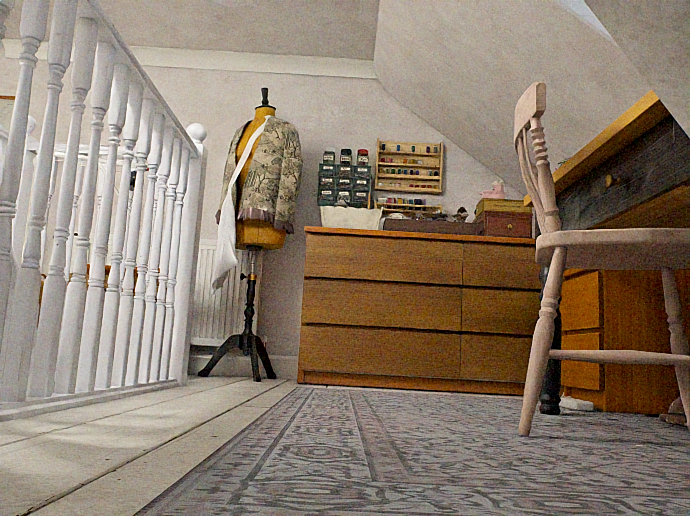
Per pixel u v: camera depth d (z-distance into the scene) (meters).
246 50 3.671
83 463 0.779
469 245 3.088
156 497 0.606
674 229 1.294
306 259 3.066
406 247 3.082
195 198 2.459
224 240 3.139
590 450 1.132
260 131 3.310
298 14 3.243
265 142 3.257
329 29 3.367
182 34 3.524
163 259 2.188
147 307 2.043
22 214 2.485
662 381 2.182
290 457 0.881
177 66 3.751
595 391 2.308
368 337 3.011
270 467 0.797
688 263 1.513
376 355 2.998
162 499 0.601
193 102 3.728
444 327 3.023
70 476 0.701
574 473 0.881
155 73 3.753
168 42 3.626
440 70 3.078
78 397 1.461
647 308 2.221
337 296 3.040
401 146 3.695
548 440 1.249
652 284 2.235
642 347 2.199
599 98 2.421
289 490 0.671
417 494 0.688
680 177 1.221
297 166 3.241
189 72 3.757
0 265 1.124
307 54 3.676
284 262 3.584
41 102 3.716
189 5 3.220
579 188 1.750
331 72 3.755
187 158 2.366
